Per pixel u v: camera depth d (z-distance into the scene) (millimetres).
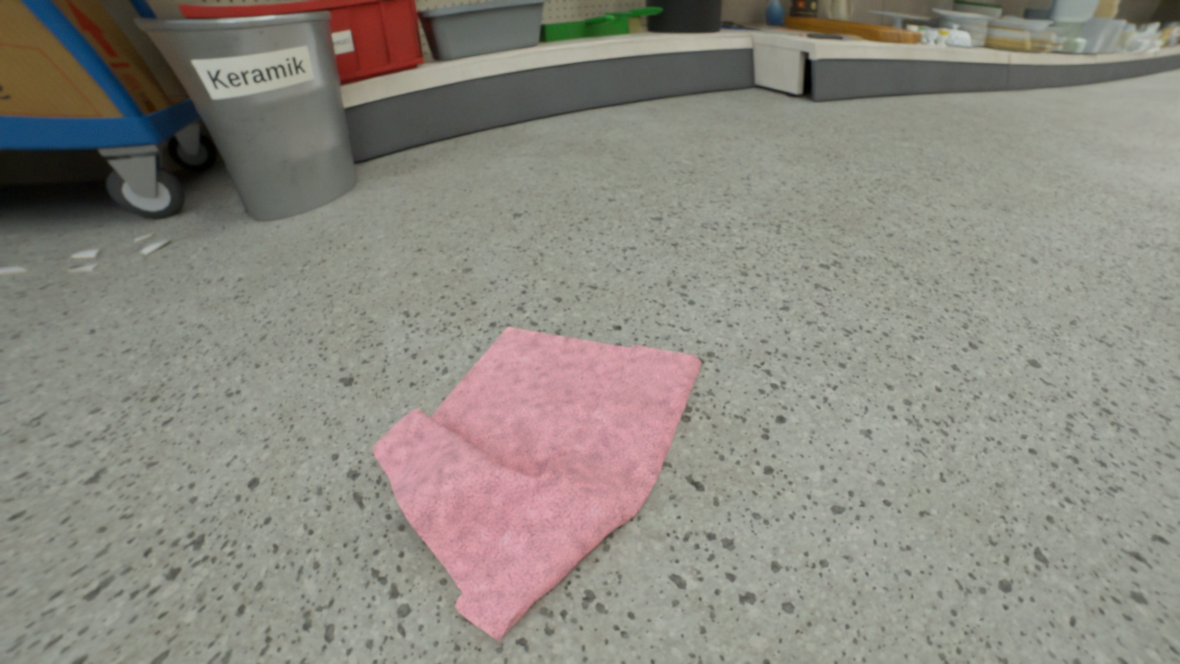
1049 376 393
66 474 316
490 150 948
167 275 590
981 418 359
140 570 256
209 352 441
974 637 225
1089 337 438
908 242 603
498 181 796
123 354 439
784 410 377
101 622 234
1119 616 226
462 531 280
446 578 267
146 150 715
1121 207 751
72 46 633
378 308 500
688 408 381
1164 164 1003
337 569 265
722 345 442
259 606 240
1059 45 2175
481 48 1044
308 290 537
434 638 236
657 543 290
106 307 520
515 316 483
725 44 1322
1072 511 281
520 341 444
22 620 239
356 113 911
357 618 241
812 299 498
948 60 1542
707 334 455
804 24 1576
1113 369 396
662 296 506
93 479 311
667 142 945
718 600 259
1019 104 1604
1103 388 376
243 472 319
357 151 941
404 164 917
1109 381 383
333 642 228
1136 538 261
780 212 671
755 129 1028
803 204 695
